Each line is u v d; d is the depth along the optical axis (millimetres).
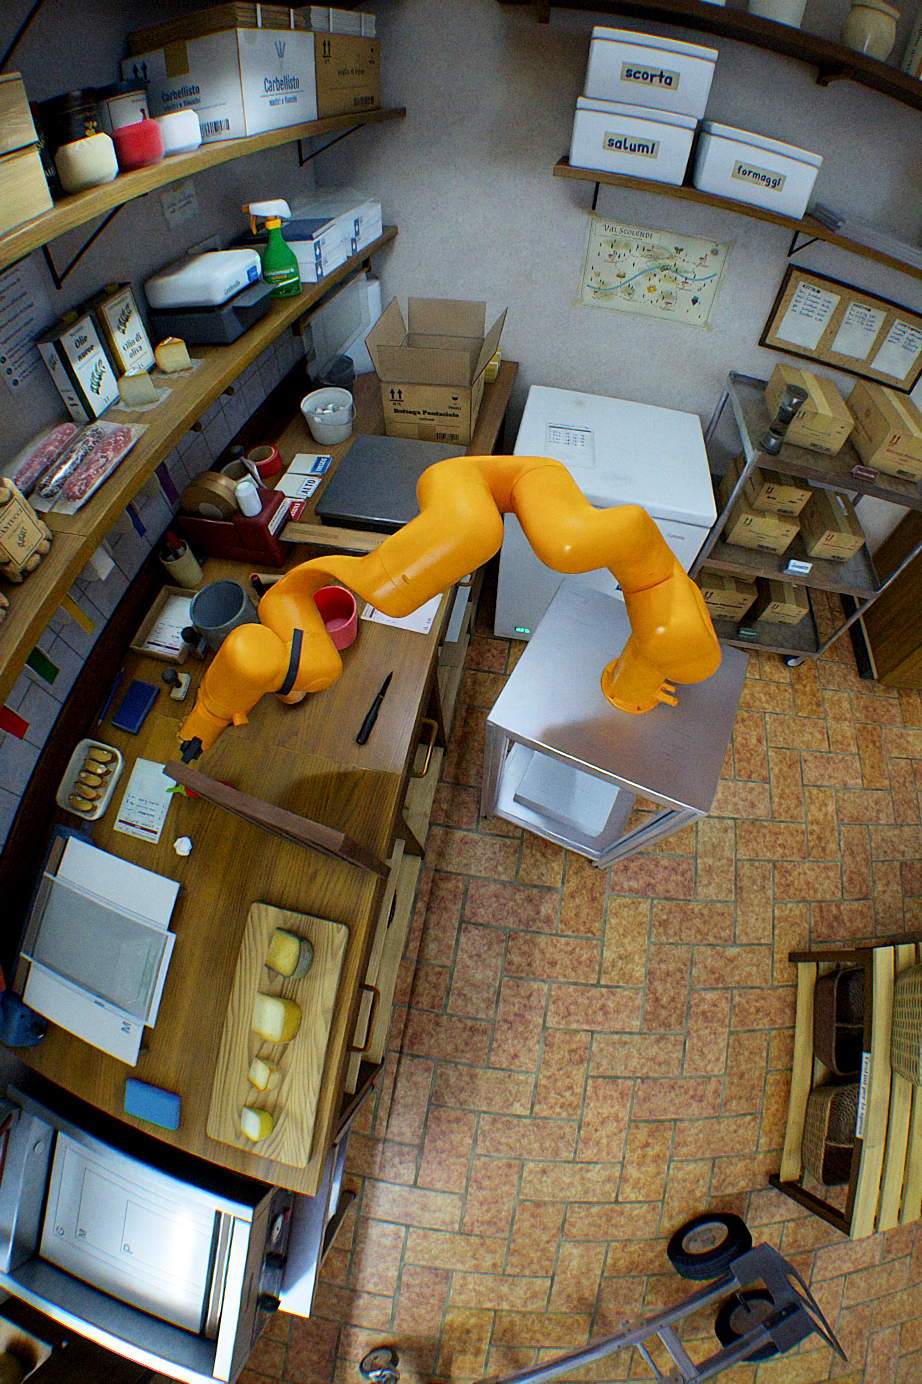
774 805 1775
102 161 375
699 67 730
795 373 1381
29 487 567
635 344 1589
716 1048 1260
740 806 1768
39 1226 283
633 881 1592
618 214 1241
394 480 1189
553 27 814
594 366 1682
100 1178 390
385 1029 1177
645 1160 1030
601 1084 1190
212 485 962
